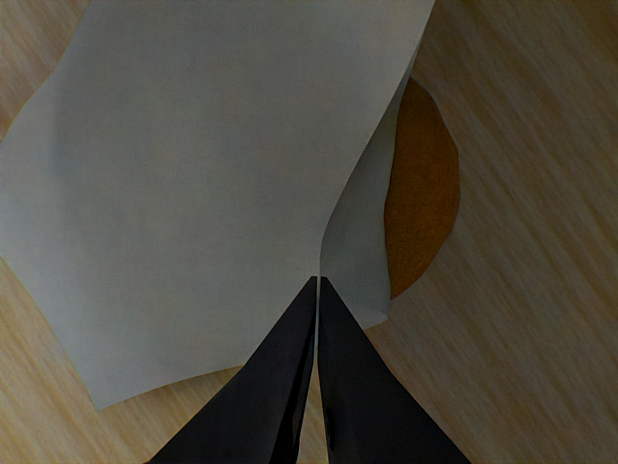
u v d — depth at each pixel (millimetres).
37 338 192
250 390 71
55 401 193
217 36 143
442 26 177
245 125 144
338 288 137
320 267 109
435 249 150
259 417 66
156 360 180
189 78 145
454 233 180
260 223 146
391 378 75
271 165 144
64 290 179
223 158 145
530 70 175
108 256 167
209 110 145
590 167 175
